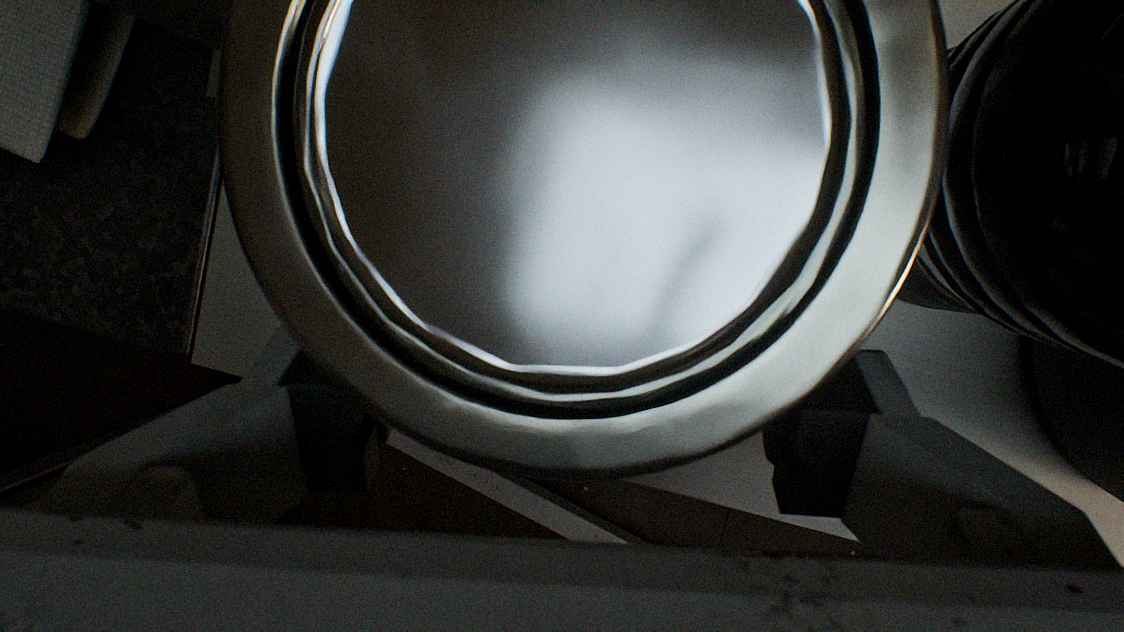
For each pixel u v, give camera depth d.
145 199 0.232
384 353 0.082
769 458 0.114
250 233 0.082
